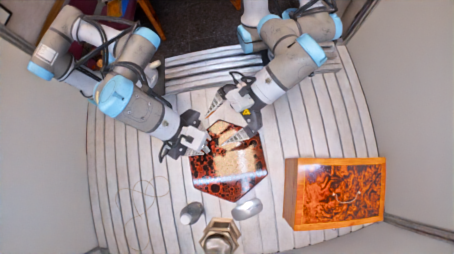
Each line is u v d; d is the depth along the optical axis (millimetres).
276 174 611
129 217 613
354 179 451
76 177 590
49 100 492
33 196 356
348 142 611
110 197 633
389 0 355
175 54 1722
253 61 657
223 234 481
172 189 625
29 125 390
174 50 1733
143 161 653
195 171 547
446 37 201
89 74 370
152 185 633
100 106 221
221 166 544
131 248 585
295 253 517
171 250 578
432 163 317
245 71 651
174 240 586
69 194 529
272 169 616
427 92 321
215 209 602
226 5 1815
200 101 683
